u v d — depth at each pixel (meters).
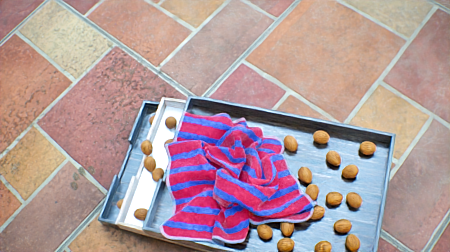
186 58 0.923
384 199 0.667
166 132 0.815
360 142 0.735
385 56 0.876
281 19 0.943
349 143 0.736
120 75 0.923
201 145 0.724
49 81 0.938
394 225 0.735
